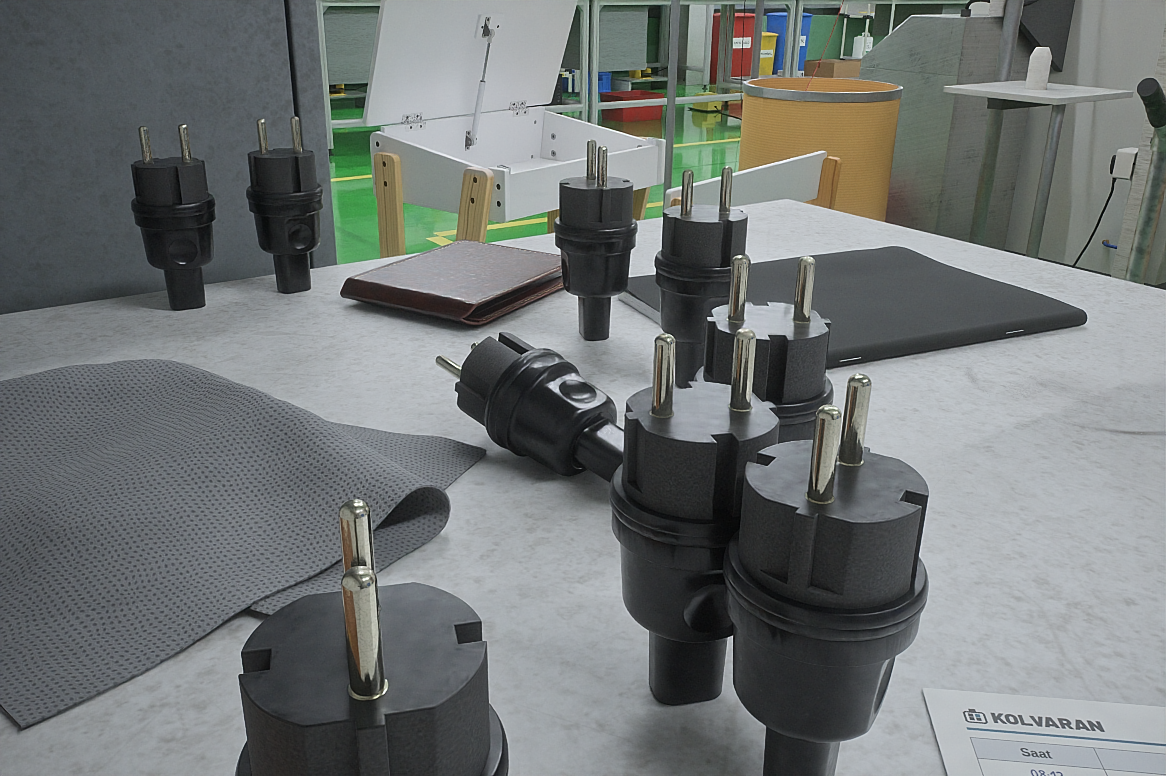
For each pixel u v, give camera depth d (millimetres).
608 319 509
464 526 338
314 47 631
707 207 439
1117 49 2949
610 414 369
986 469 382
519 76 2416
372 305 562
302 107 638
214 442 336
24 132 554
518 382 364
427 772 141
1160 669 272
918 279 595
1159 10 2833
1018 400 446
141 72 578
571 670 268
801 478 202
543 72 2475
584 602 297
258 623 286
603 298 502
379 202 2185
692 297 425
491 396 368
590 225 479
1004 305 545
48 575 289
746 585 200
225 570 298
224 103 609
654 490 225
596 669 269
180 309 548
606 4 6404
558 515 345
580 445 359
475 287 543
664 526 223
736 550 212
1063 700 258
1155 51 2864
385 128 2155
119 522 304
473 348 408
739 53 9775
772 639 198
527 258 600
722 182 426
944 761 237
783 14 9970
